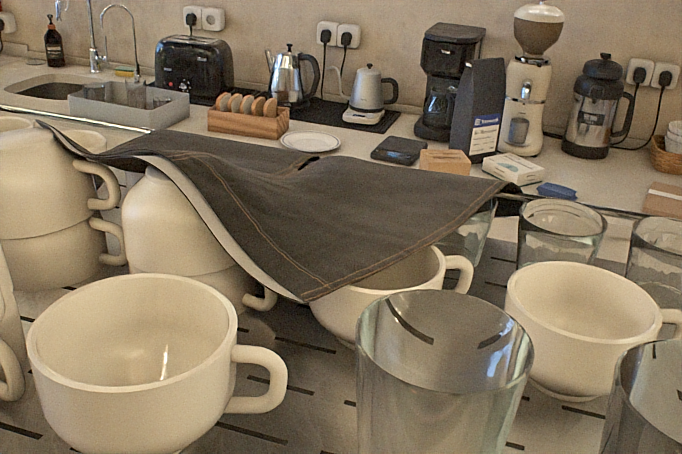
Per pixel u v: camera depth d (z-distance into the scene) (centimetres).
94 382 39.5
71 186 49.8
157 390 31.6
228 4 269.1
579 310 47.5
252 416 40.3
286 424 39.9
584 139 227.5
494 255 60.1
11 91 268.7
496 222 197.8
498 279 56.4
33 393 40.9
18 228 48.4
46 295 50.3
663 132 240.5
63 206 49.5
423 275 48.8
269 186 49.7
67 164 49.9
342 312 43.0
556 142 244.0
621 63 235.1
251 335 47.4
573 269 46.5
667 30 226.6
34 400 40.4
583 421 41.6
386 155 215.5
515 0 236.8
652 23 227.0
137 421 32.0
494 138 218.6
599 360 39.0
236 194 45.6
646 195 204.6
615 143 241.7
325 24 256.1
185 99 239.4
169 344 41.6
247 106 231.7
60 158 49.7
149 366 41.3
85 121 69.5
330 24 255.6
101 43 294.0
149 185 46.0
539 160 226.2
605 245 190.9
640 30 229.0
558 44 238.7
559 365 39.9
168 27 281.2
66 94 291.3
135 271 47.8
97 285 38.8
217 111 228.7
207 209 43.7
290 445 38.4
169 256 45.4
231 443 38.3
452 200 53.2
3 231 48.5
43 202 48.5
